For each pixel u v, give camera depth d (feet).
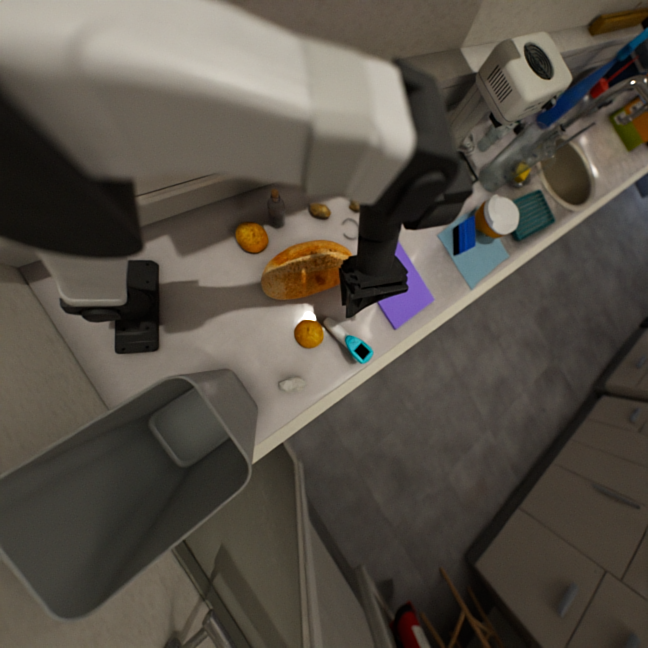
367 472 4.526
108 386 1.197
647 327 7.738
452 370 5.432
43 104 0.217
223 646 0.872
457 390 5.395
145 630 0.836
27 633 0.607
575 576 3.777
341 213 1.732
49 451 0.654
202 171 0.362
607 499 4.412
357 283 0.883
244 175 0.392
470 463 5.238
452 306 1.922
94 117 0.242
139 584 0.897
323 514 4.190
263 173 0.396
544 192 2.492
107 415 0.690
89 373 1.182
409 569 4.516
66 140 0.254
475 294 2.013
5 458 0.748
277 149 0.353
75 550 0.702
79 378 1.139
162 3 0.228
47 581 0.621
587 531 4.168
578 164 2.861
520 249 2.260
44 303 1.166
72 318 1.191
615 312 7.625
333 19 0.932
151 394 0.802
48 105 0.219
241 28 0.264
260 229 1.436
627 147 3.149
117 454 0.982
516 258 2.226
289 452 3.932
